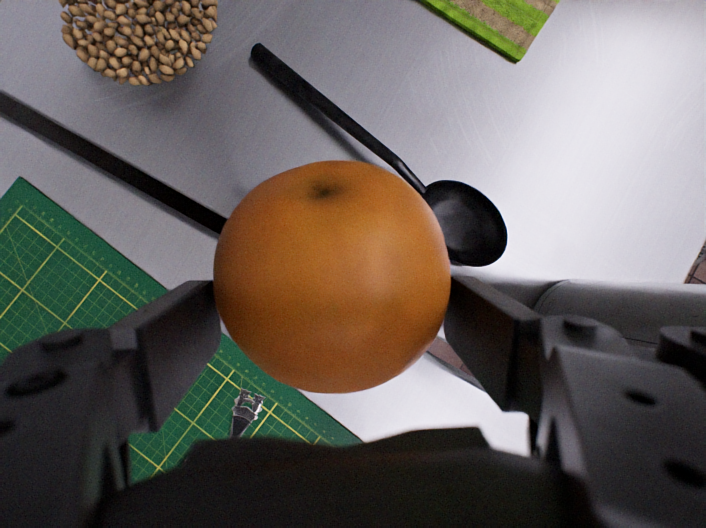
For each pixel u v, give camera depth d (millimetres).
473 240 291
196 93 297
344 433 285
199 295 82
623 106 301
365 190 74
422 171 297
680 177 300
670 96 302
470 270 294
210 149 295
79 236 289
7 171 292
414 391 290
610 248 297
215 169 295
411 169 297
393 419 289
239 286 69
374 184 76
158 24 232
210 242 292
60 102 295
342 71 299
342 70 299
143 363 59
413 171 297
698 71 303
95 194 293
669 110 302
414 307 71
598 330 55
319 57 299
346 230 67
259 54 284
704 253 1209
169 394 66
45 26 297
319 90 298
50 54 297
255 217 71
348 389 79
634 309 193
